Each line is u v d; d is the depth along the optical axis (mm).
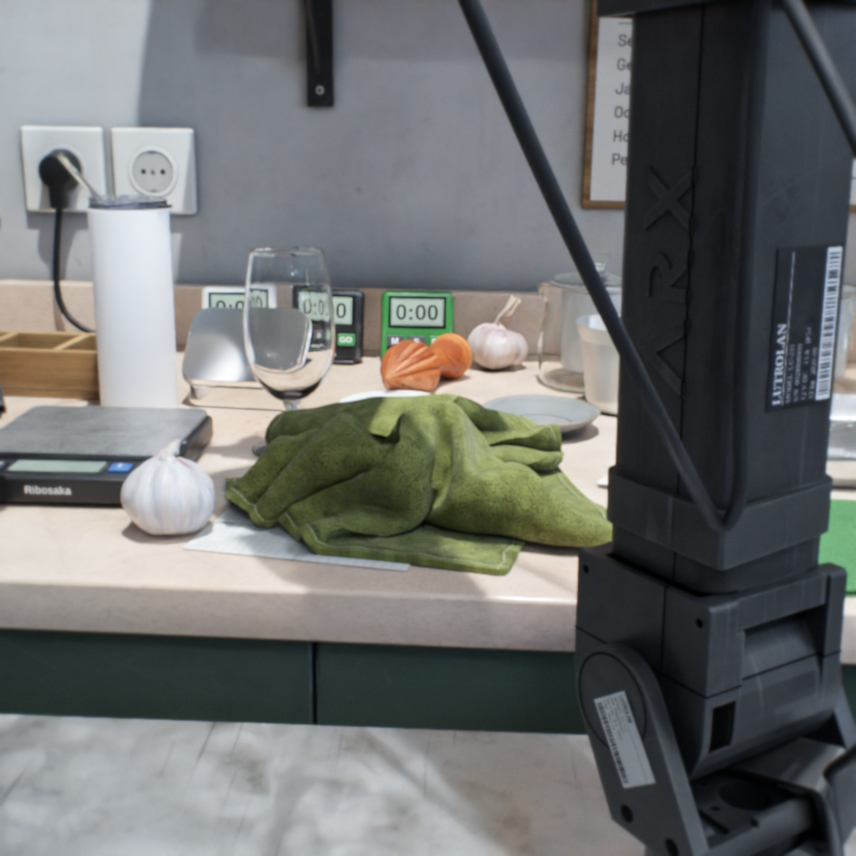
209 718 621
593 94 1065
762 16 281
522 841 455
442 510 628
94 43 1090
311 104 1084
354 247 1126
